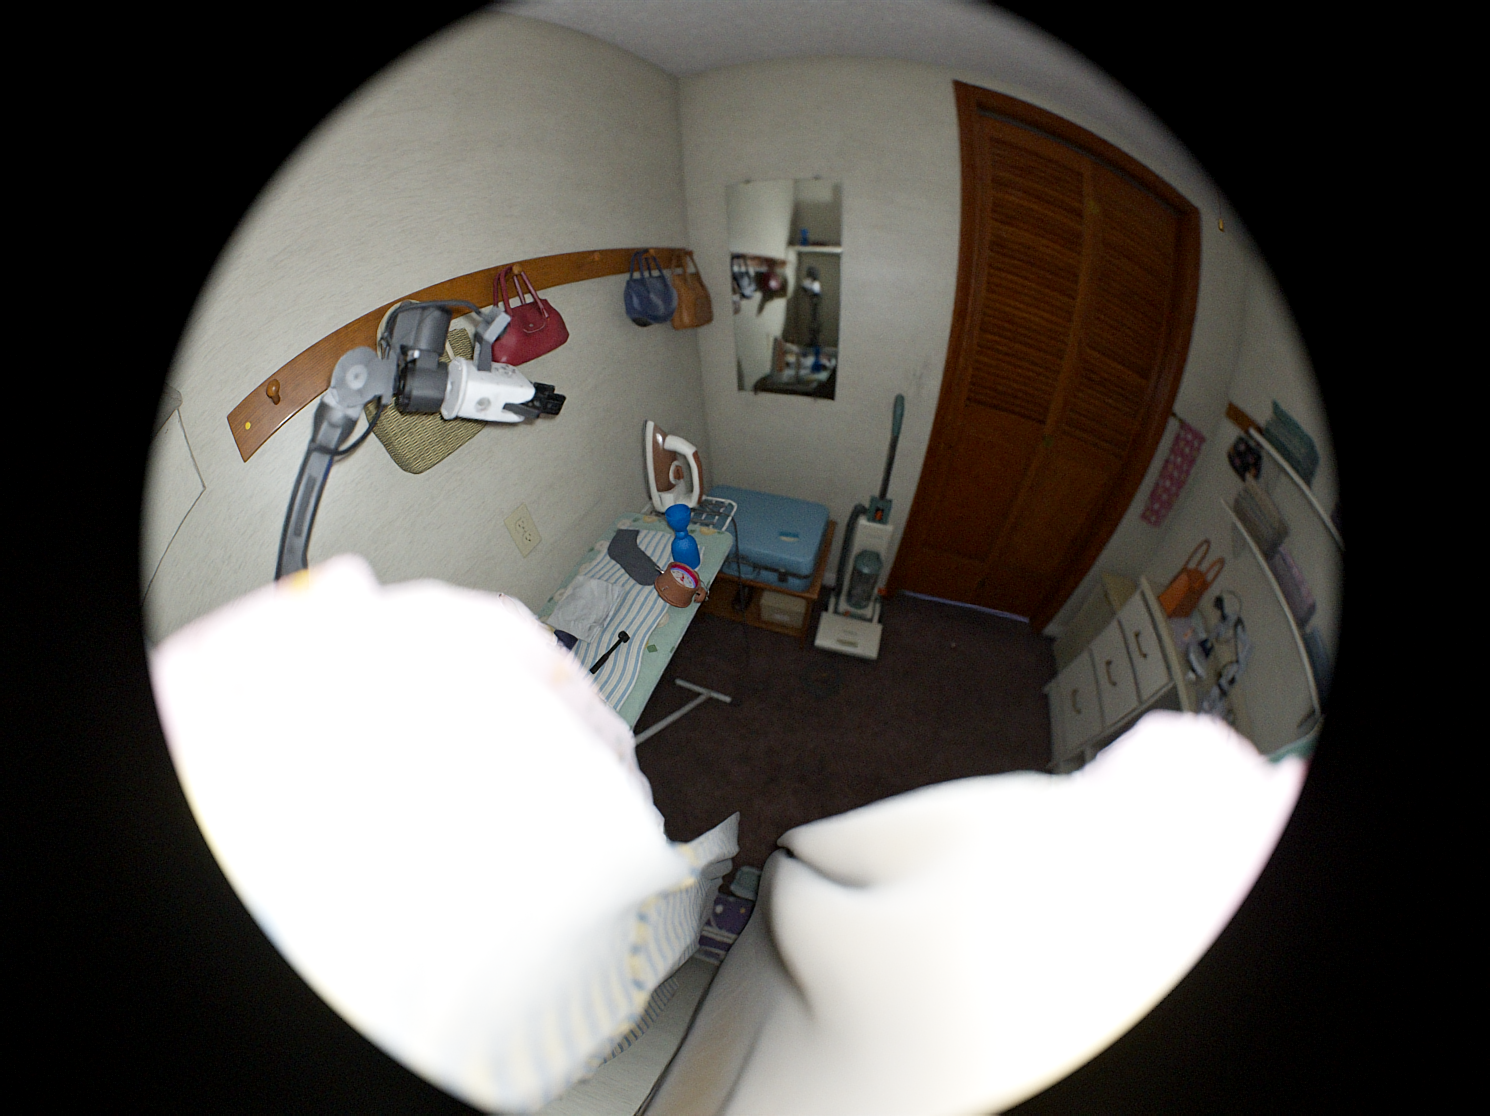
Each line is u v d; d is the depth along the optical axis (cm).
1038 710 124.4
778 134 56.8
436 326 21.8
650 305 78.2
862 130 48.2
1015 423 103.4
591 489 92.2
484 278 39.7
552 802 5.9
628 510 111.7
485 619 11.6
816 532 130.6
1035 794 5.2
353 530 32.6
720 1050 9.0
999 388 98.5
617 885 8.8
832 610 168.1
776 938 23.7
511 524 67.6
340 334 19.4
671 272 90.5
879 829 10.1
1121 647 78.7
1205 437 44.1
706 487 166.7
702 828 109.2
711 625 178.2
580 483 87.4
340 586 5.9
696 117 54.9
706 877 44.0
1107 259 41.7
